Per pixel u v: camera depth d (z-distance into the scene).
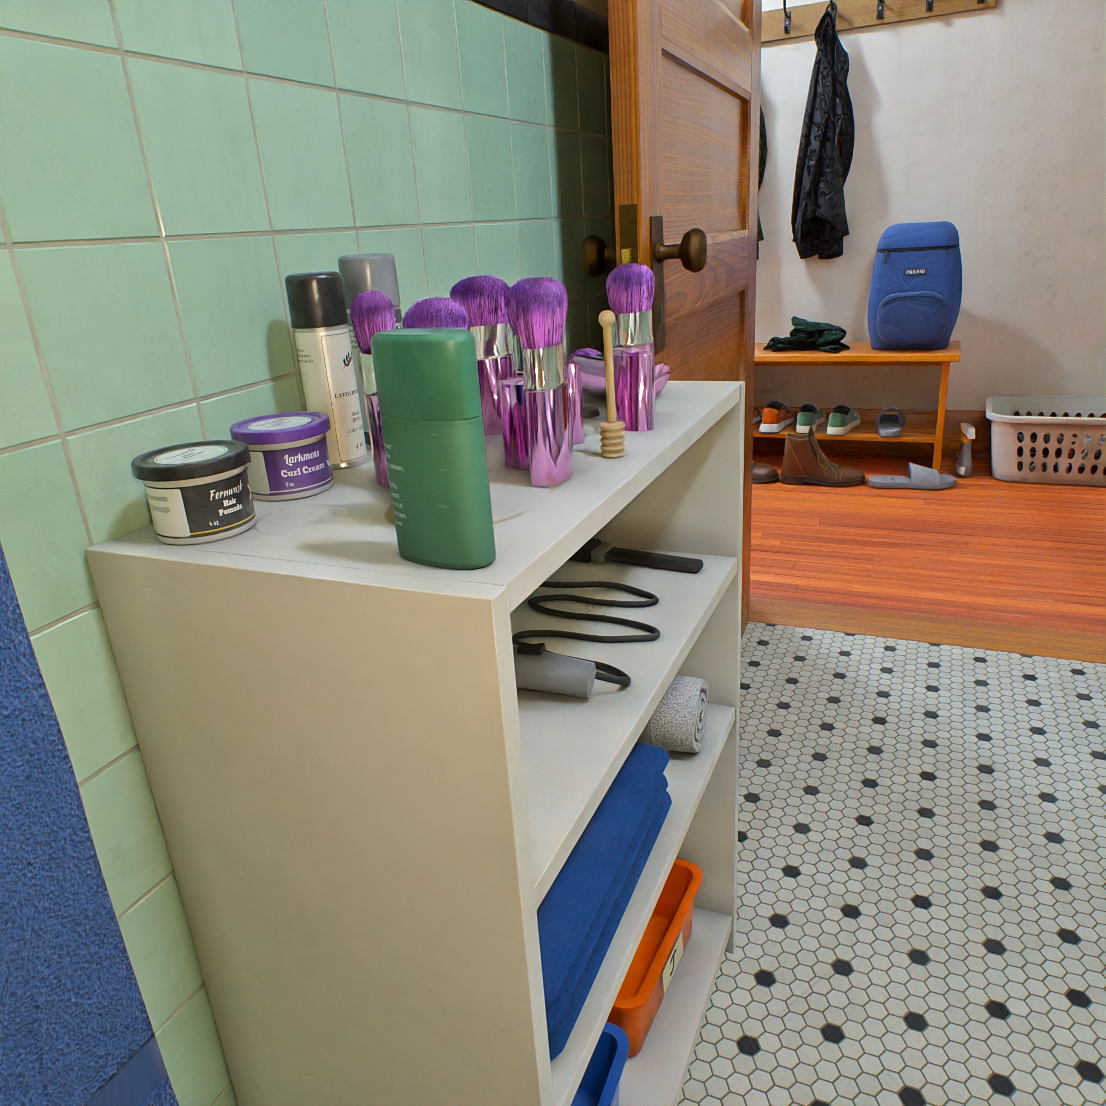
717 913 1.185
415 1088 0.604
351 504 0.594
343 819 0.532
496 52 0.964
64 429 0.527
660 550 1.025
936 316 3.016
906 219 3.232
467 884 0.507
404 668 0.466
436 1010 0.563
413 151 0.837
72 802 0.439
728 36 1.424
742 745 1.671
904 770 1.565
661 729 0.949
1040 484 3.043
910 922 1.236
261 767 0.547
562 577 0.967
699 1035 1.087
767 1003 1.125
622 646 0.800
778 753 1.639
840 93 3.067
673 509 1.000
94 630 0.559
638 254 1.066
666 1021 1.031
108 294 0.547
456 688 0.455
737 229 1.678
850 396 3.536
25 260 0.496
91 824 0.570
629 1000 0.945
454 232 0.917
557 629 0.843
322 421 0.613
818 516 2.883
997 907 1.251
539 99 1.071
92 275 0.535
